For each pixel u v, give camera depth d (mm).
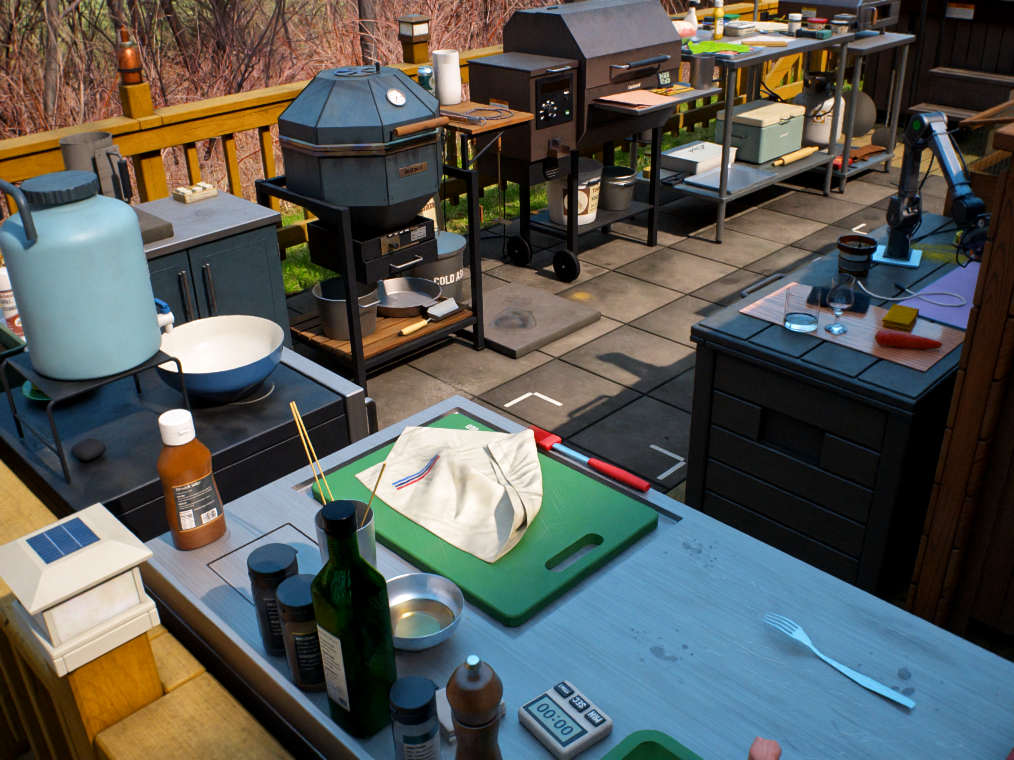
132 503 1517
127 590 983
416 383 3621
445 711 1009
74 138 2948
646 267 4609
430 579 1160
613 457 3140
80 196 1437
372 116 3174
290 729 1021
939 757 958
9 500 1400
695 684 1058
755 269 4561
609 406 3436
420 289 3958
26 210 1371
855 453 2333
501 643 1122
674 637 1124
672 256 4731
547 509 1345
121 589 978
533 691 1055
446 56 3771
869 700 1029
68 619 944
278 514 1358
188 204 3326
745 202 5466
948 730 989
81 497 1492
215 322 1860
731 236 4967
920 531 2548
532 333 3890
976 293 1941
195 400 1749
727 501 2689
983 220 2547
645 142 4723
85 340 1478
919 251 2938
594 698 1044
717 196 4779
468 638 1131
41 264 1414
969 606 2258
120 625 981
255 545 1298
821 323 2508
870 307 2592
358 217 3358
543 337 3858
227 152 3983
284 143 3317
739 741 986
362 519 1185
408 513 1339
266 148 4103
